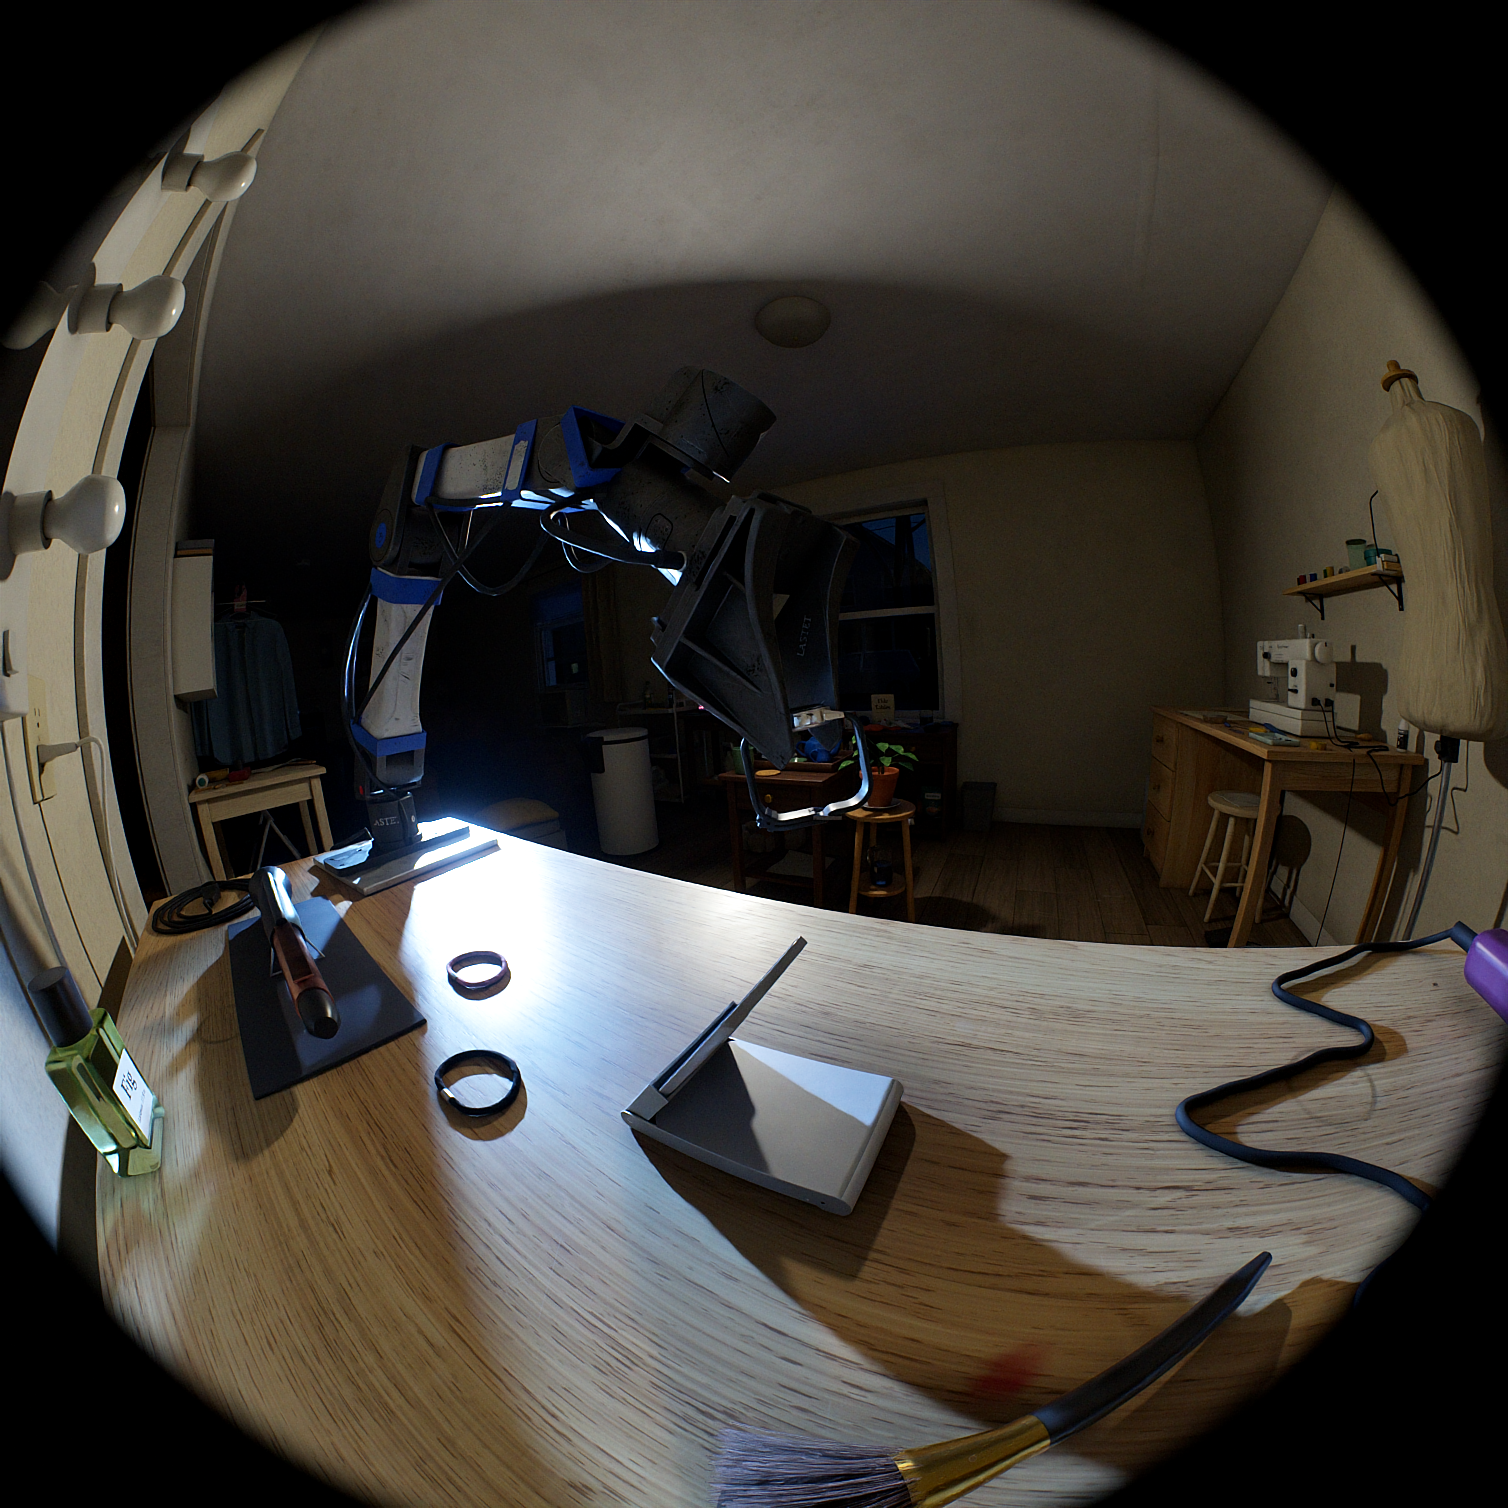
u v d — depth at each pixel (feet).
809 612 0.873
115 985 0.646
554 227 2.475
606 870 1.563
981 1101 0.521
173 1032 0.483
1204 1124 0.321
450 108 0.903
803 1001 0.833
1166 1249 0.192
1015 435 6.757
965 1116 0.502
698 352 4.898
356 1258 0.250
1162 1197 0.259
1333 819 2.620
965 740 8.938
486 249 2.522
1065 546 7.162
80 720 0.768
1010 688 8.279
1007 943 0.910
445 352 3.881
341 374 3.511
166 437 2.098
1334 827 2.586
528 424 0.941
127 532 3.101
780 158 1.917
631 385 5.528
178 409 1.969
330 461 5.295
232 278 1.361
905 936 1.016
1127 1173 0.317
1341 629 2.376
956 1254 0.302
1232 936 2.603
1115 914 4.705
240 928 0.969
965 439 7.223
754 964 0.975
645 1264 0.334
